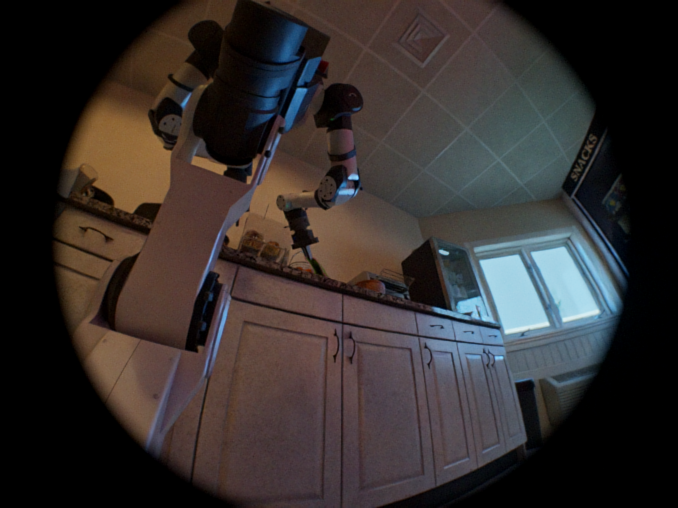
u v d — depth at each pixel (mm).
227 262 744
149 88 1669
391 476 603
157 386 202
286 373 651
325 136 2164
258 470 462
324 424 618
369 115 1992
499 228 2638
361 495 529
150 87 1664
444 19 1340
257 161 2010
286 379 641
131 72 1522
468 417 900
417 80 1727
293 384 642
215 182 364
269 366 637
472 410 935
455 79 1692
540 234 2413
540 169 2335
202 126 354
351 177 741
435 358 1002
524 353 1768
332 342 789
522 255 2479
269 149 405
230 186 375
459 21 1336
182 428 435
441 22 1359
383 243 2337
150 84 1643
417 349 975
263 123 373
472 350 1179
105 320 264
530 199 2717
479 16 1284
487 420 947
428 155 2304
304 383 661
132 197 1223
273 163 2112
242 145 385
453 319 1259
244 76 300
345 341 817
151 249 295
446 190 2669
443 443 767
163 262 296
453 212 2961
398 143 2210
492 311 2078
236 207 396
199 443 435
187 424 446
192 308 291
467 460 762
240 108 334
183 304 287
